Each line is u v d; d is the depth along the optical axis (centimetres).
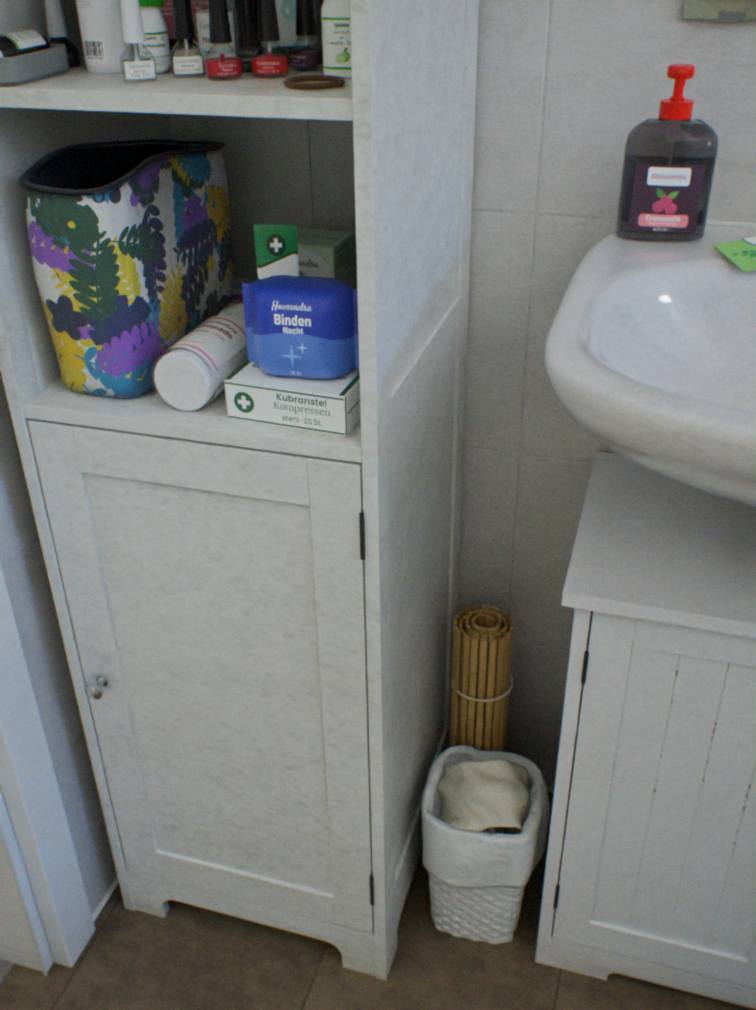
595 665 99.6
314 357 86.1
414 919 132.2
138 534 99.2
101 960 127.7
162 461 92.9
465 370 118.5
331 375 87.4
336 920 121.5
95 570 103.0
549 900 119.7
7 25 85.2
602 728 103.5
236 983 124.7
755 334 92.8
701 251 94.7
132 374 92.9
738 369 93.2
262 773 112.3
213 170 99.3
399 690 110.0
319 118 72.5
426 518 111.0
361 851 113.3
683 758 102.9
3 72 78.4
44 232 86.7
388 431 87.6
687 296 91.5
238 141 112.4
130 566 101.9
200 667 106.4
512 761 127.2
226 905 127.1
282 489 90.3
